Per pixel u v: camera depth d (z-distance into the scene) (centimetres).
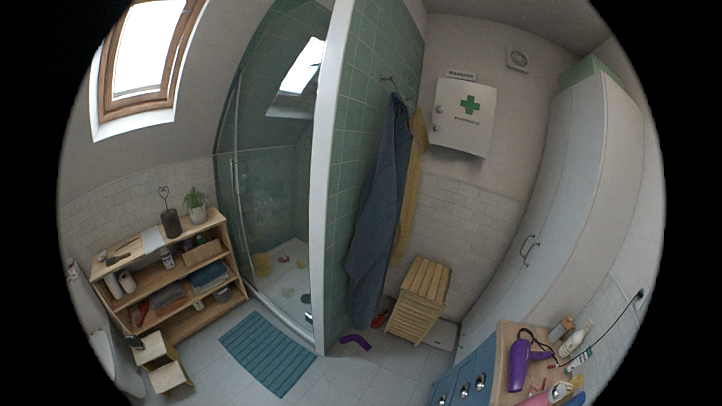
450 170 111.5
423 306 101.1
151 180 64.0
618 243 18.6
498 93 80.3
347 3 32.5
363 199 72.8
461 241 118.8
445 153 110.0
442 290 104.2
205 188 103.9
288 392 69.9
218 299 109.3
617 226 19.3
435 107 92.5
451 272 124.6
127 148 38.4
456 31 76.8
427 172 118.5
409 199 102.5
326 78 43.7
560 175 51.7
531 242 69.4
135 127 37.6
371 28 43.4
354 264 75.3
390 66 62.6
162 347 41.5
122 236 45.6
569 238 38.0
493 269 110.0
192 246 89.7
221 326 98.3
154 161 62.1
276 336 107.7
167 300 64.4
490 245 108.1
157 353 35.2
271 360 88.3
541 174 72.7
